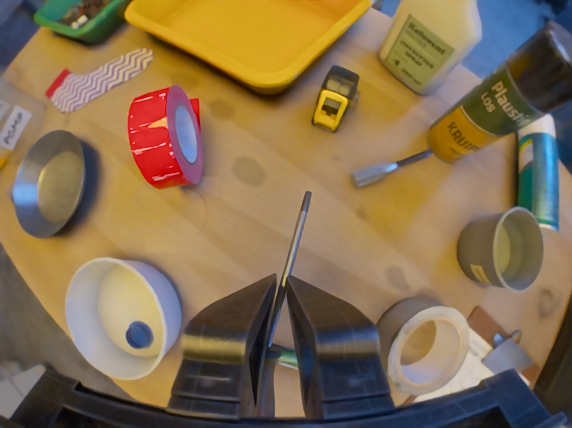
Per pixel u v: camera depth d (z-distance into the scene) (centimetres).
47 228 24.1
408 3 19.4
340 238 26.7
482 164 28.3
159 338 24.6
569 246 26.9
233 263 26.3
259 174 27.6
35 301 102.9
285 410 24.0
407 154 28.2
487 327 25.1
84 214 26.7
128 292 25.2
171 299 23.6
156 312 25.0
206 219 26.8
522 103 14.0
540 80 11.4
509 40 133.6
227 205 27.1
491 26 134.8
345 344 6.3
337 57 29.9
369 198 27.4
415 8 19.1
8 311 100.8
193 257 26.3
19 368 93.1
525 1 147.3
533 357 24.5
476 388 5.0
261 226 26.8
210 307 8.1
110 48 30.3
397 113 28.9
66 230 26.4
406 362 24.9
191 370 5.9
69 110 28.5
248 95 28.9
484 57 128.6
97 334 23.0
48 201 25.7
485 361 24.0
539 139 23.5
